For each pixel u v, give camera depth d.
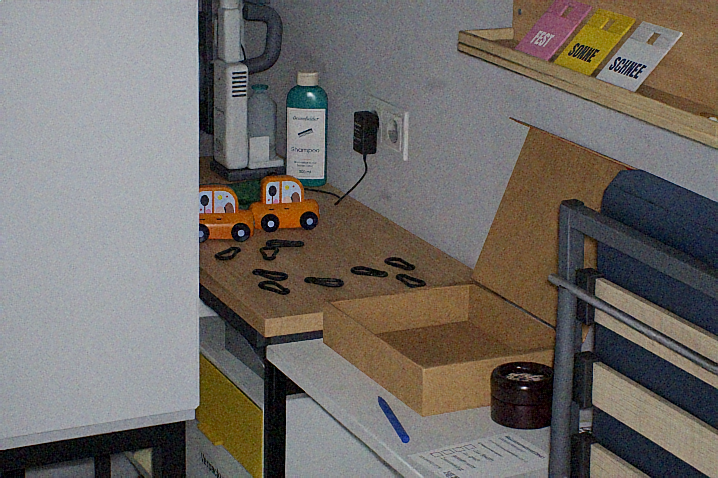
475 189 2.728
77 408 2.391
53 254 2.319
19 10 2.215
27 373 2.346
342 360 2.414
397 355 2.273
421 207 2.899
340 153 3.166
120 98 2.303
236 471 2.727
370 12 2.999
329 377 2.353
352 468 2.688
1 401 2.341
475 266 2.552
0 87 2.230
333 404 2.271
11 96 2.239
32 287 2.318
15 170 2.267
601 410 1.936
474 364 2.243
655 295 1.801
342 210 3.044
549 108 2.508
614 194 1.844
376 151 3.032
